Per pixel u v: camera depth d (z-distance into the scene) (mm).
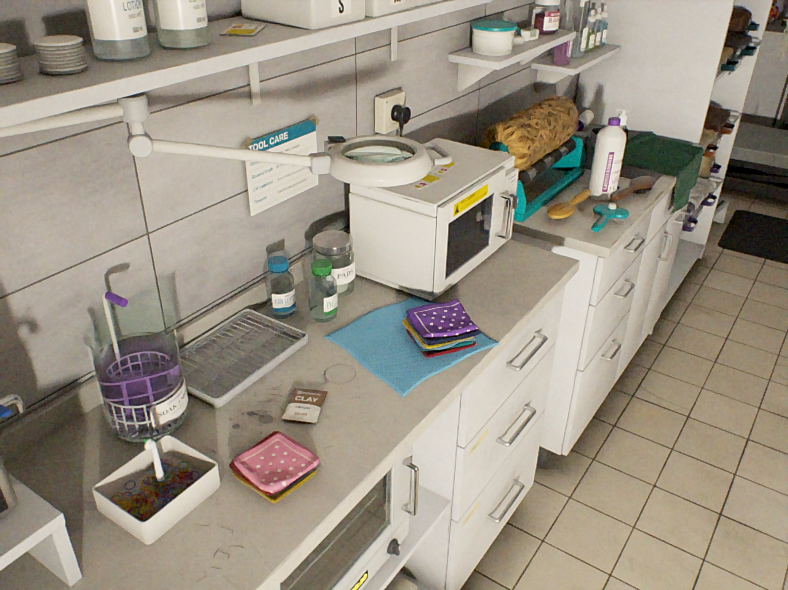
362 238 1551
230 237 1390
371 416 1206
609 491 2242
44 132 1007
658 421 2534
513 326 1454
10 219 1004
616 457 2373
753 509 2188
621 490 2246
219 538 982
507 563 2001
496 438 1670
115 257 1175
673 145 2527
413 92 1781
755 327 3075
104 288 1176
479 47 1852
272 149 1399
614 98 2674
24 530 834
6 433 1084
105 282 1174
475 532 1766
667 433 2480
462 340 1364
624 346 2477
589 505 2190
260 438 1155
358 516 1457
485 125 2179
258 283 1487
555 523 2127
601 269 1876
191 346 1341
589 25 2612
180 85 1178
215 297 1407
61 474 1079
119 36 912
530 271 1656
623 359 2538
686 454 2391
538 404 1894
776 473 2323
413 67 1746
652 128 2641
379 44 1602
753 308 3211
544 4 2064
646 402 2624
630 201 2098
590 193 2068
